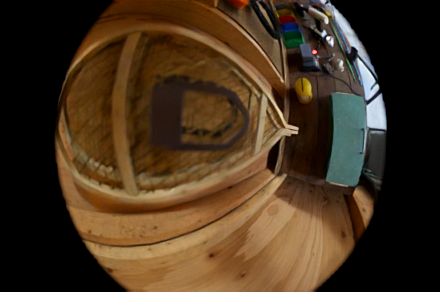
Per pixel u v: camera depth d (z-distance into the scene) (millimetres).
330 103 280
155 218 188
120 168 121
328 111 336
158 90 129
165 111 145
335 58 203
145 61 148
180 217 222
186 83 151
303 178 484
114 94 92
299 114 513
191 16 149
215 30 213
